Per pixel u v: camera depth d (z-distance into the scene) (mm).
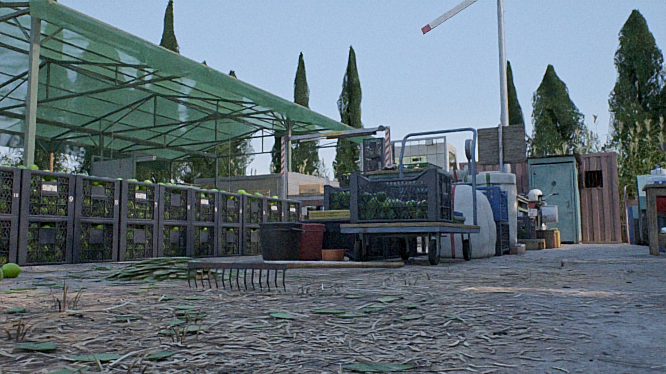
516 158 5988
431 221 3050
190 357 680
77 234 3606
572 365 618
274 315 1031
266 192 11537
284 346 734
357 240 3256
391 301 1289
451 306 1178
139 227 4145
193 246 4586
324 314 1072
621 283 1755
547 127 21009
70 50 9381
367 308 1116
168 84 11488
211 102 13576
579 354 677
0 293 1547
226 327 920
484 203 4437
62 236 3544
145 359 673
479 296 1381
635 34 20587
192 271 2039
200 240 4678
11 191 3312
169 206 4356
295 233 3355
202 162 23644
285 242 3317
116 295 1472
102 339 815
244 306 1216
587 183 17291
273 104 10532
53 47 9416
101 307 1213
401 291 1533
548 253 5451
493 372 588
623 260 3604
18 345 746
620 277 2023
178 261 2086
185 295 1460
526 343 754
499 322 936
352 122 26345
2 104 12448
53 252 3473
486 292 1481
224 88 9223
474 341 774
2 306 1221
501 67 15824
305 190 9047
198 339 788
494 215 4700
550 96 21406
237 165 26462
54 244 3527
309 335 827
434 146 11323
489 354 682
